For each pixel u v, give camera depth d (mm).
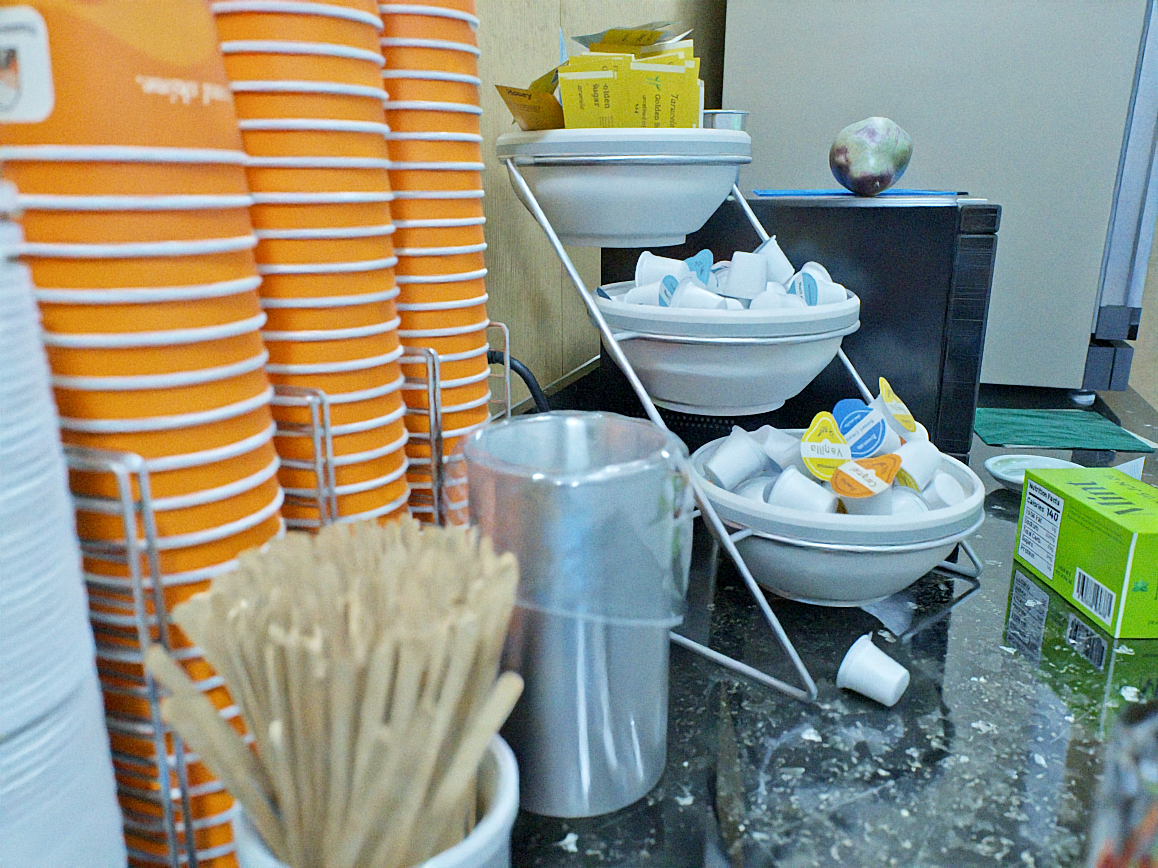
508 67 764
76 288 291
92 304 294
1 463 238
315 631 253
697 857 417
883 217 775
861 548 545
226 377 320
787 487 569
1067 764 484
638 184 638
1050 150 1176
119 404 302
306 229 379
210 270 307
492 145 748
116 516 314
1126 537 600
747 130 1298
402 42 443
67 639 267
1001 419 1154
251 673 265
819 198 796
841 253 794
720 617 642
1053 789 465
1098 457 1005
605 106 627
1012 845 426
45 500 256
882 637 614
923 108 1214
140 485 291
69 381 300
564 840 428
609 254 868
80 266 290
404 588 276
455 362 497
